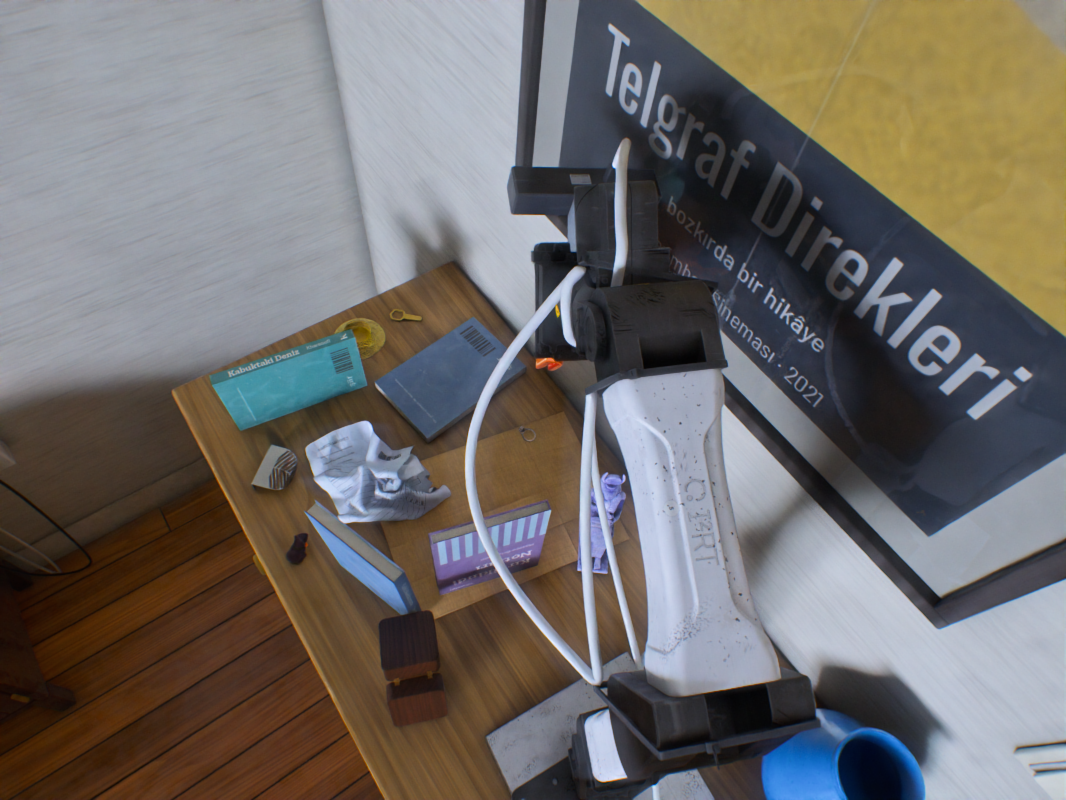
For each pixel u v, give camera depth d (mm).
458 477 942
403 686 749
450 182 1017
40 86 954
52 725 1543
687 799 755
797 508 689
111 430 1520
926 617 575
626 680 424
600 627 856
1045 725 552
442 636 837
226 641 1660
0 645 1386
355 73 1126
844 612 708
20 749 1515
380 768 760
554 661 831
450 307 1098
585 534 474
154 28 985
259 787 1511
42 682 1466
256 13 1052
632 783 690
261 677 1625
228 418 968
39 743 1523
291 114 1212
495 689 810
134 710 1570
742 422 659
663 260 461
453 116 907
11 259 1108
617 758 561
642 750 390
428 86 926
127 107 1042
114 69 993
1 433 1350
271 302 1521
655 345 410
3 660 1366
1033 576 466
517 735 776
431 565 877
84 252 1173
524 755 766
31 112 971
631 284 462
